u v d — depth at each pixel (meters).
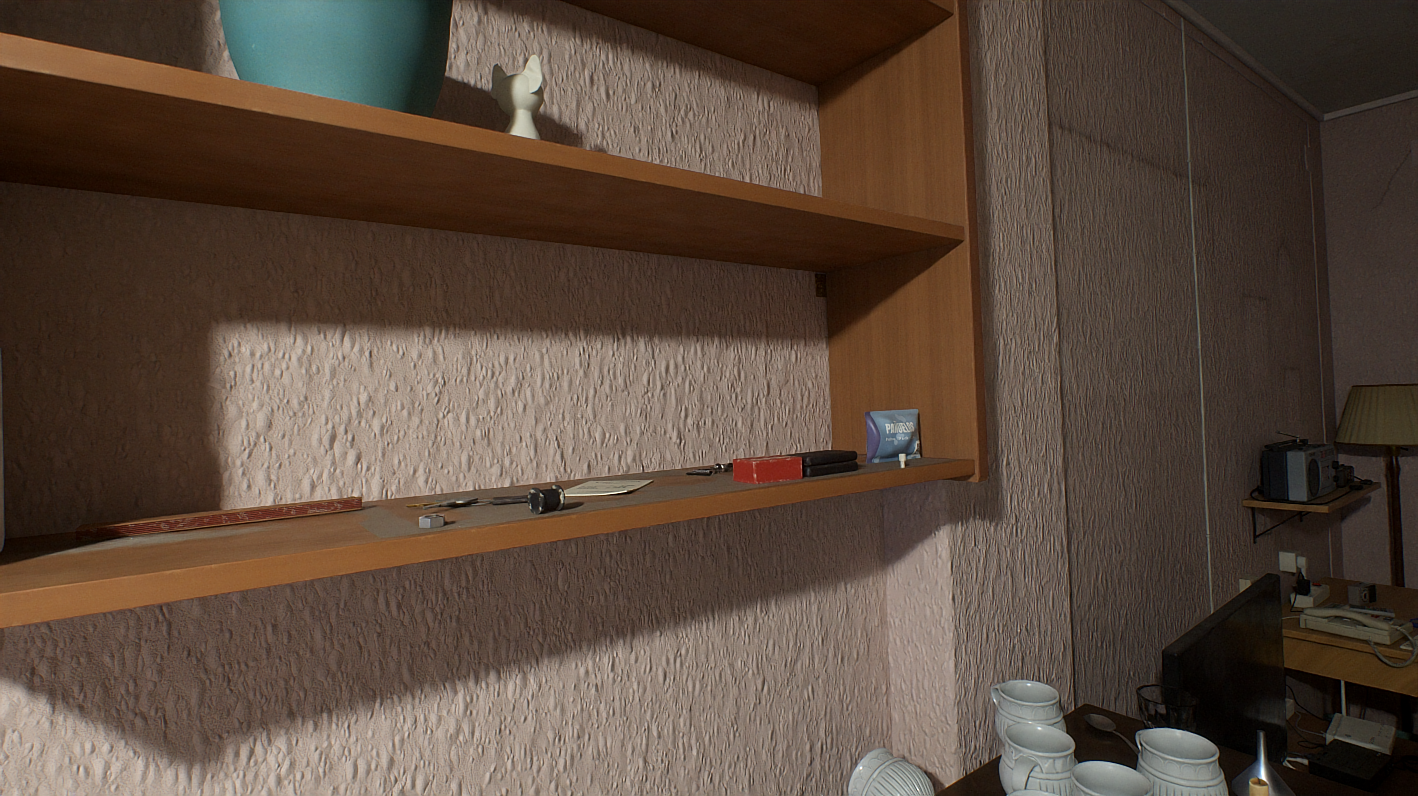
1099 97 1.680
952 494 1.068
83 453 0.566
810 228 0.796
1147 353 1.787
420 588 0.718
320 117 0.457
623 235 0.797
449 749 0.729
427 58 0.556
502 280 0.782
